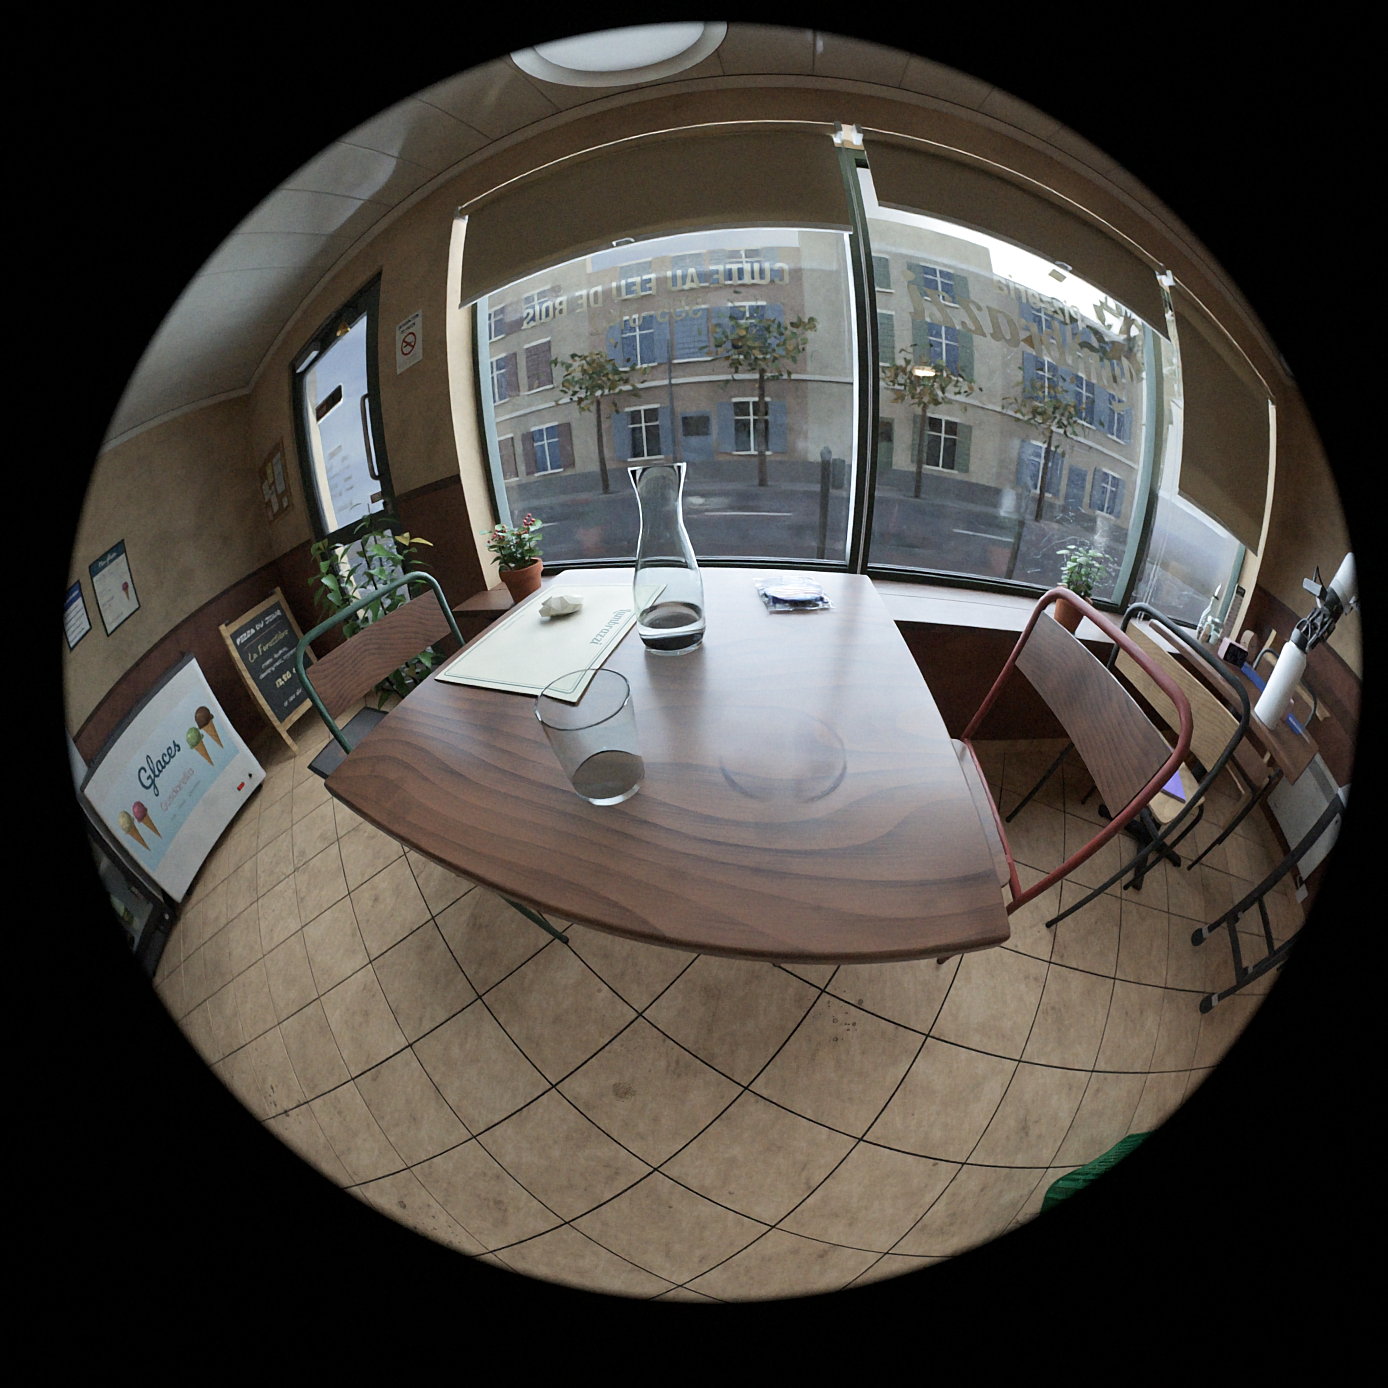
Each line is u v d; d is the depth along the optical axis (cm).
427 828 24.3
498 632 55.5
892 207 32.2
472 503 97.7
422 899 74.3
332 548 116.3
